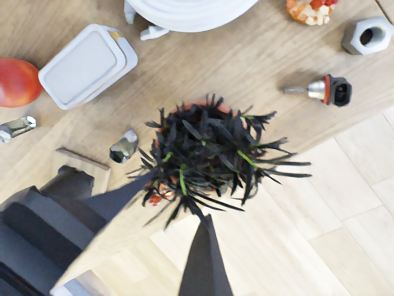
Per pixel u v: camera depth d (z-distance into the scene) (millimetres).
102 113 290
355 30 195
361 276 1136
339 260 1133
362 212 1033
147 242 1362
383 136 916
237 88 246
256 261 1241
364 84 221
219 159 195
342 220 1066
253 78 240
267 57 231
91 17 255
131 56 238
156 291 1482
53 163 317
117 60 210
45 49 279
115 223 346
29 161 342
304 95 235
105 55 212
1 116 326
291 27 218
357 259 1111
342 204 1040
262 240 1191
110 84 262
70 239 64
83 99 242
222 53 238
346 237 1087
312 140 247
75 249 64
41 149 330
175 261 1364
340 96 197
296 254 1175
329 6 204
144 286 1491
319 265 1167
